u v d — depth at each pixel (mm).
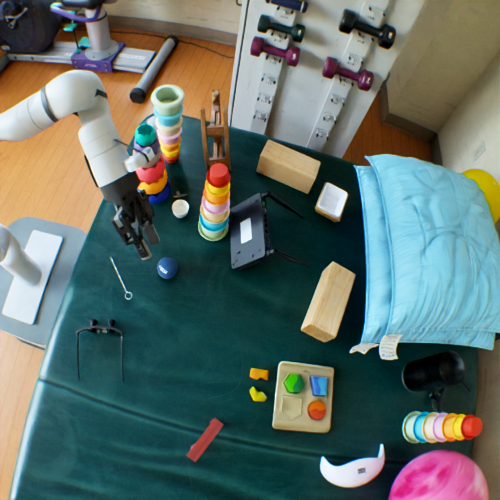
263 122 1594
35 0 1516
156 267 1021
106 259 1006
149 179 990
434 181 853
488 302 753
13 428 1157
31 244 1185
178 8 2081
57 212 1584
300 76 1338
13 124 496
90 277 976
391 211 869
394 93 2039
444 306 752
